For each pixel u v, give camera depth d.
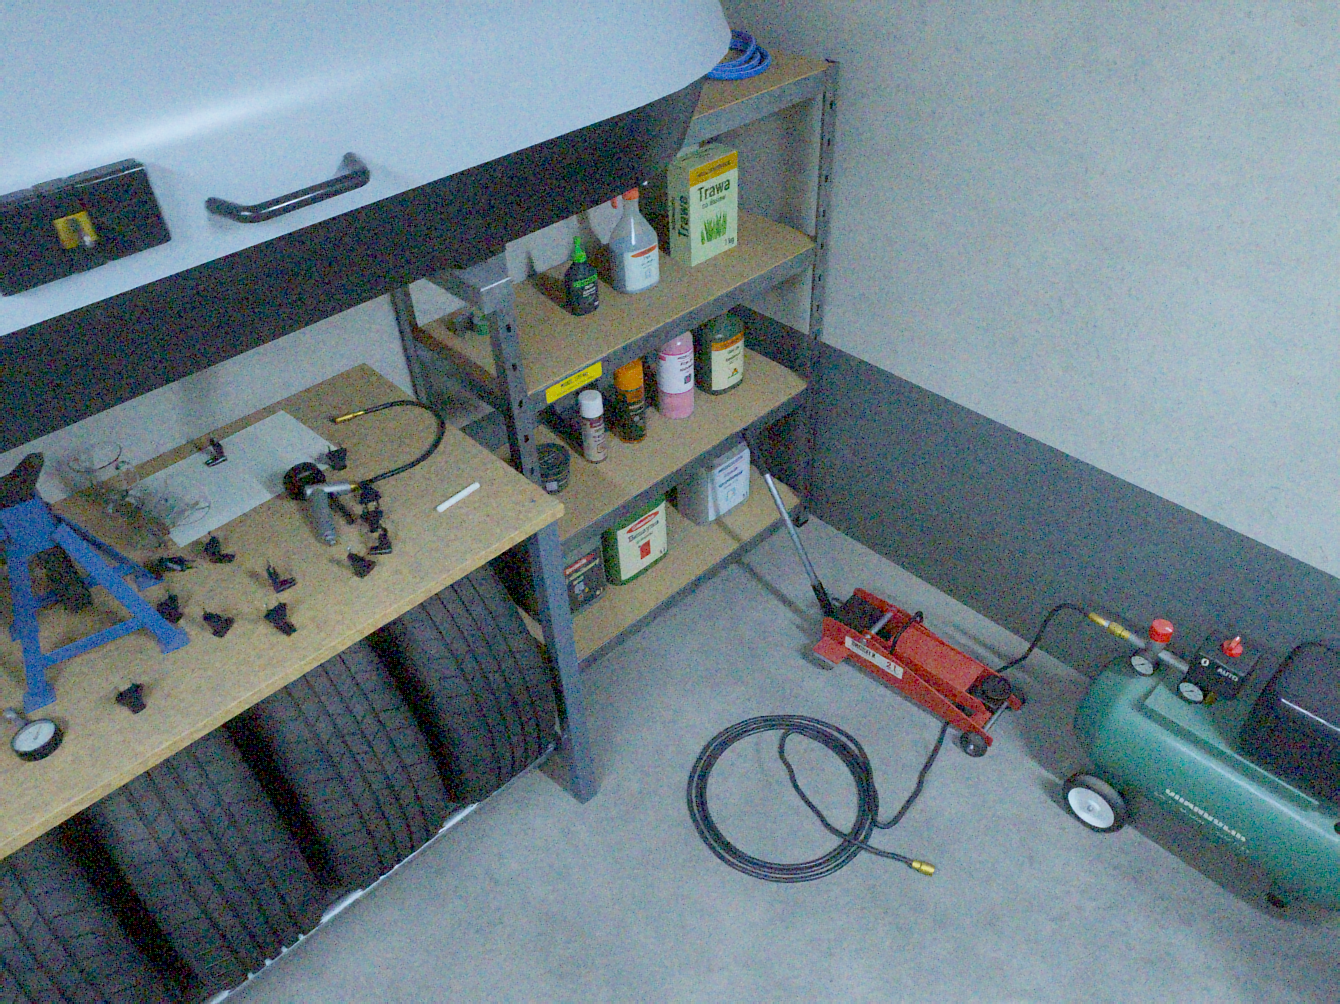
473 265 1.060
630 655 2.363
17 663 1.345
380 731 1.533
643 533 2.360
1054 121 1.706
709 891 1.903
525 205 1.016
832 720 2.198
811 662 2.327
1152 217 1.661
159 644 1.357
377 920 1.883
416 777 1.583
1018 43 1.687
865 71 1.933
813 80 1.905
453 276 1.051
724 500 2.546
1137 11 1.528
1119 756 1.842
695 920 1.861
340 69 0.799
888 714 2.205
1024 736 2.148
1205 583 1.920
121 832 1.343
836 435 2.497
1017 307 1.935
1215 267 1.625
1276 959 1.768
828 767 2.106
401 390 1.824
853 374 2.350
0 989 1.249
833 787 2.068
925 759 2.112
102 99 0.701
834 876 1.917
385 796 1.552
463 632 1.620
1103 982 1.748
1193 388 1.751
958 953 1.796
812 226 2.224
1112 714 1.841
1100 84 1.620
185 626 1.387
